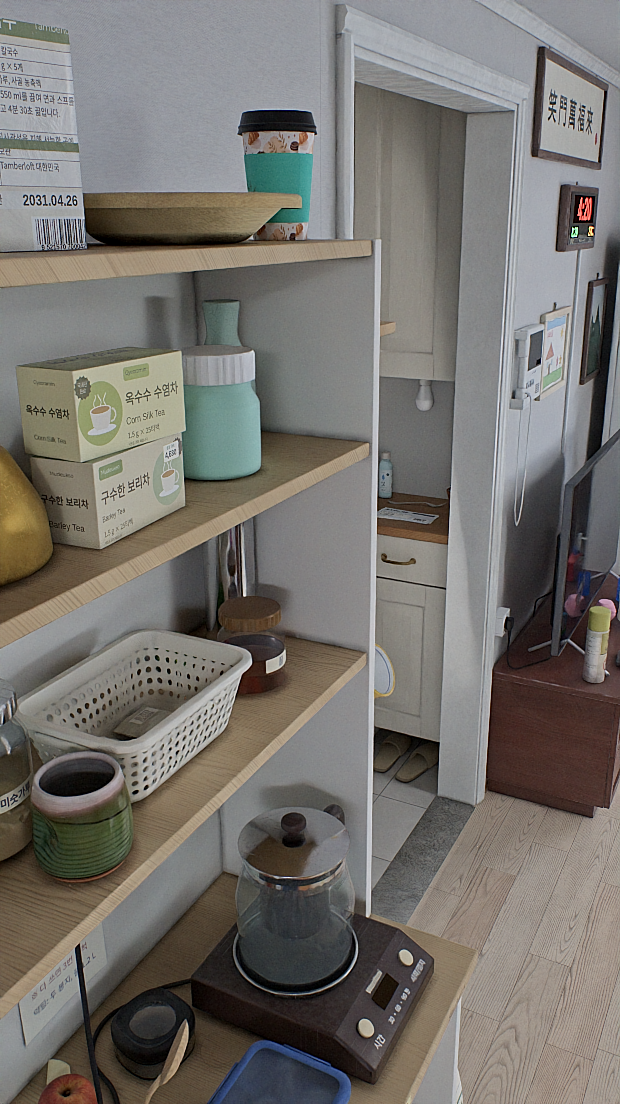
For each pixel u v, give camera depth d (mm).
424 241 2645
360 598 1241
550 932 2522
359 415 1160
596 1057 2146
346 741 1324
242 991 1206
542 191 2714
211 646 1079
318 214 1539
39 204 726
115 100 1071
